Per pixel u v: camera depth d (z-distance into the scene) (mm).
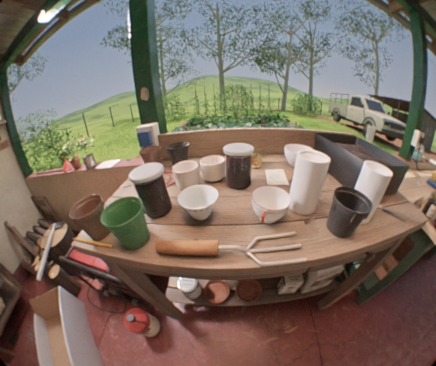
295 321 657
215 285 767
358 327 465
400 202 301
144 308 779
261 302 659
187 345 586
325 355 402
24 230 807
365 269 415
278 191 347
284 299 651
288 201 318
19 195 800
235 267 244
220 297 701
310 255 243
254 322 703
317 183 290
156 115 637
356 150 456
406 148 632
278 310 748
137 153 3610
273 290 709
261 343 576
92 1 447
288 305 764
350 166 371
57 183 869
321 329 559
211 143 670
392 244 291
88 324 556
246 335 634
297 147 582
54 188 902
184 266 250
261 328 661
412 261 311
